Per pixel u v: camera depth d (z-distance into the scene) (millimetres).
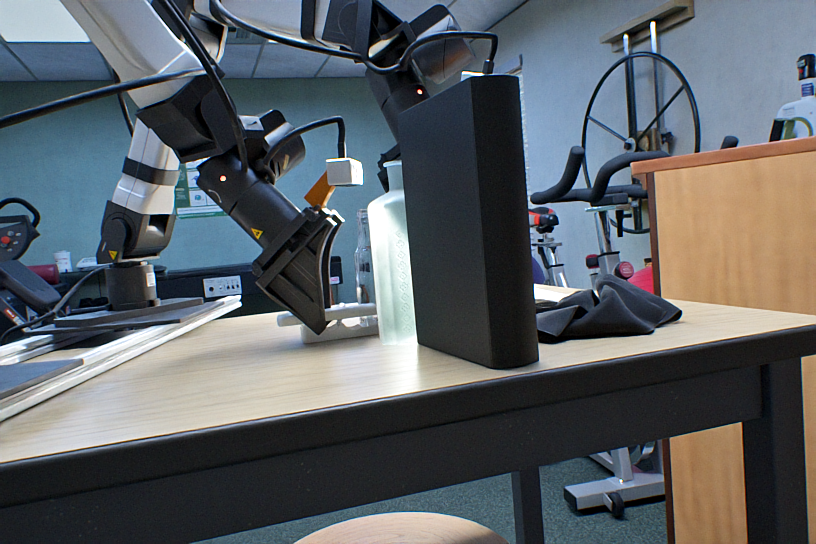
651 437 557
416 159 587
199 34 814
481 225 490
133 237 848
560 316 591
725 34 3046
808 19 2644
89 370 601
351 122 6536
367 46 702
